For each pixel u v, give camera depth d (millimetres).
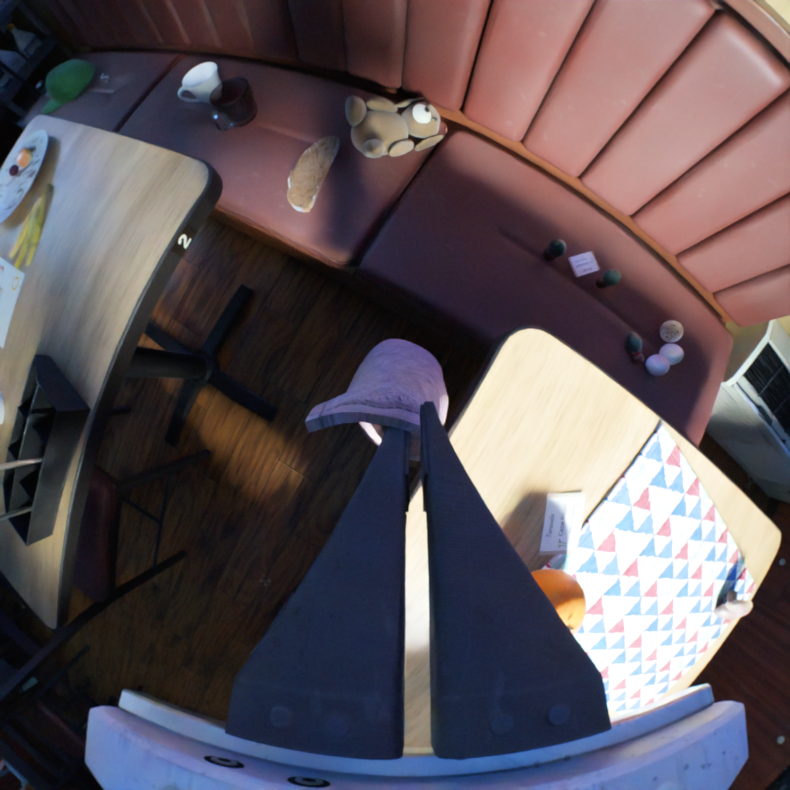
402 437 103
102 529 553
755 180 280
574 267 559
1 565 287
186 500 1028
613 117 373
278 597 1032
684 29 174
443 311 564
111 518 575
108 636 1037
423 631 286
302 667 50
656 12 178
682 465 280
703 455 285
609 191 520
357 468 1026
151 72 553
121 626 1036
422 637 286
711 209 389
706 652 288
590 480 285
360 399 111
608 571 282
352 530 77
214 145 556
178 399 977
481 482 285
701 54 189
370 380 176
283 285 1020
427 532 90
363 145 482
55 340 283
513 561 68
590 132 428
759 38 120
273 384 1025
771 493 894
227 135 559
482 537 74
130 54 552
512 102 458
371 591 64
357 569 68
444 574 67
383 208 566
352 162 558
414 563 286
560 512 282
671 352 520
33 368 263
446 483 88
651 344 565
